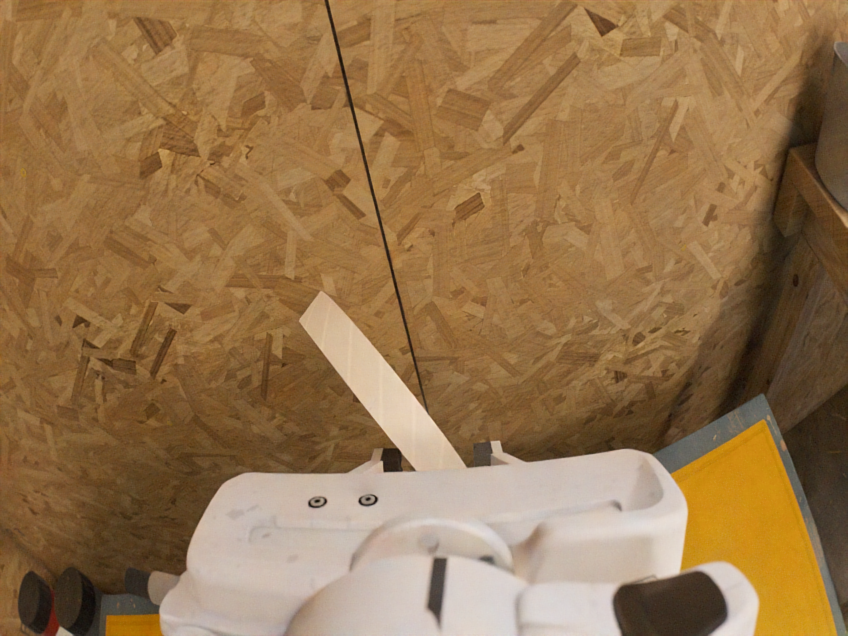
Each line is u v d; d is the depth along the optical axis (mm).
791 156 375
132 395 435
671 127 359
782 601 305
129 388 428
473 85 318
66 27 217
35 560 664
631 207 407
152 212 323
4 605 526
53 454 471
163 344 403
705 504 387
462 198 374
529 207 390
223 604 137
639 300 486
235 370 441
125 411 447
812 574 303
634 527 128
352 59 292
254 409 479
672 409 654
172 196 320
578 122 347
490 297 444
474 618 82
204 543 152
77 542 619
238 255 366
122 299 363
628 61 318
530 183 376
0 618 503
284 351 438
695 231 439
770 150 385
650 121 353
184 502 570
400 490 186
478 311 452
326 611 91
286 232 363
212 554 146
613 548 128
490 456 233
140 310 375
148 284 361
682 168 387
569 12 292
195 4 243
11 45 202
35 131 249
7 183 261
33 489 512
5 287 315
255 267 376
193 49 261
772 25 297
